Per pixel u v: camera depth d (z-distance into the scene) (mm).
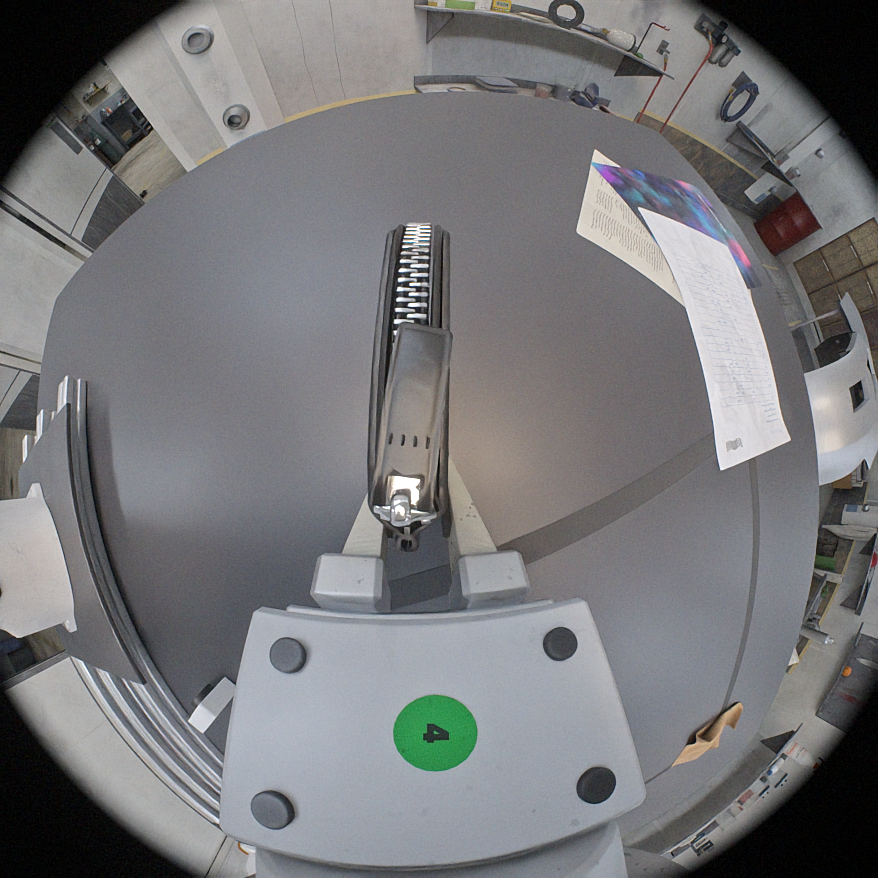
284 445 153
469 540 64
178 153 465
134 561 135
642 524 160
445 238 51
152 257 158
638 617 154
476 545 62
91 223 500
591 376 166
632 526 160
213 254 161
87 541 113
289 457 153
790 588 166
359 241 166
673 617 155
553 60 466
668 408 168
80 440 130
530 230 174
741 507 167
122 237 158
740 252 203
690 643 154
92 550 117
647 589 156
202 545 143
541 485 159
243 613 141
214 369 154
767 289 203
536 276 170
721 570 161
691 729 142
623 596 155
